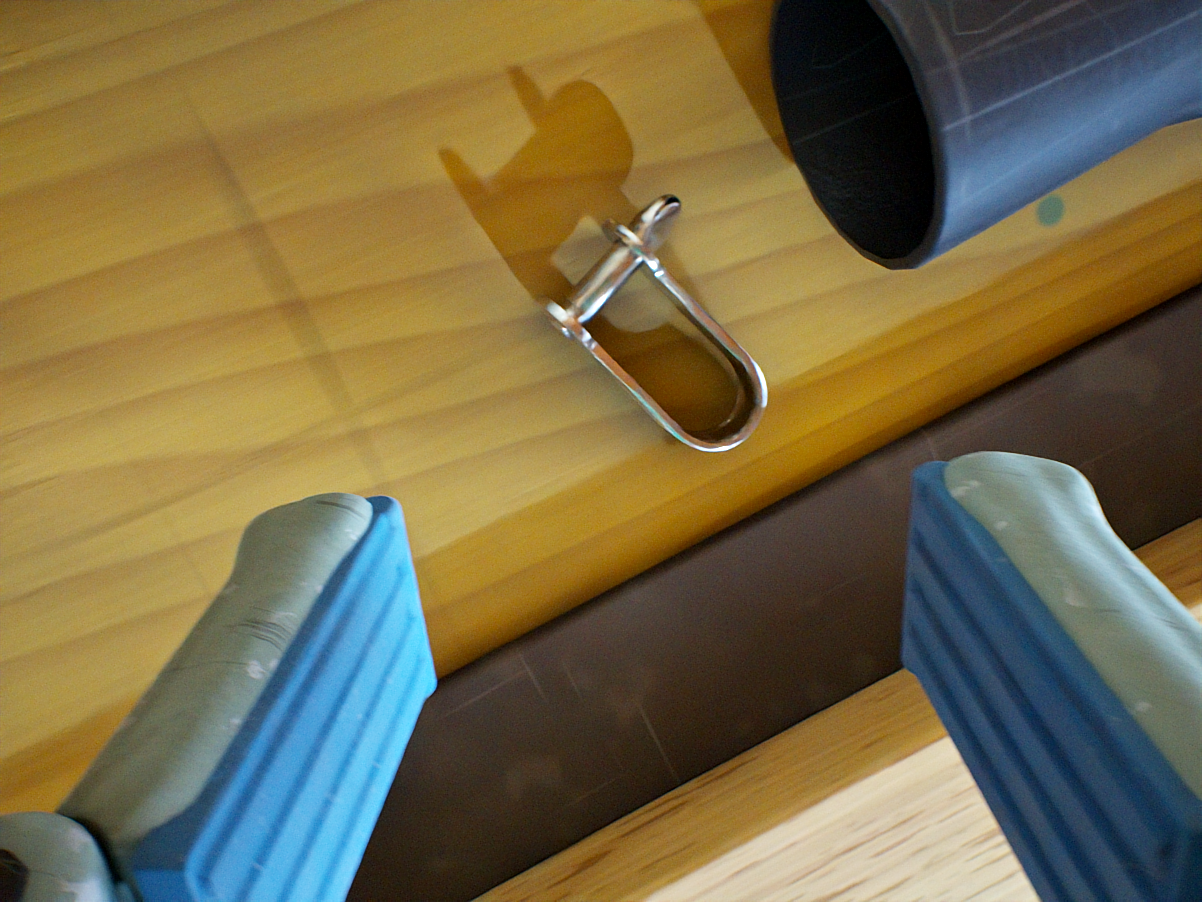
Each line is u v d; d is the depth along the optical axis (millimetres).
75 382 145
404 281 152
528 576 168
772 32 150
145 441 149
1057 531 86
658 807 176
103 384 146
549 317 153
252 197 145
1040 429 180
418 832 170
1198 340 183
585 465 166
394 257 151
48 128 138
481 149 151
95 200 141
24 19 134
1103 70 129
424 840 171
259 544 94
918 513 97
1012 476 92
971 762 92
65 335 144
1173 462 188
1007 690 82
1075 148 134
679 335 165
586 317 152
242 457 153
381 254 151
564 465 165
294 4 141
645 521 171
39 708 155
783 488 176
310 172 146
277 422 153
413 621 104
